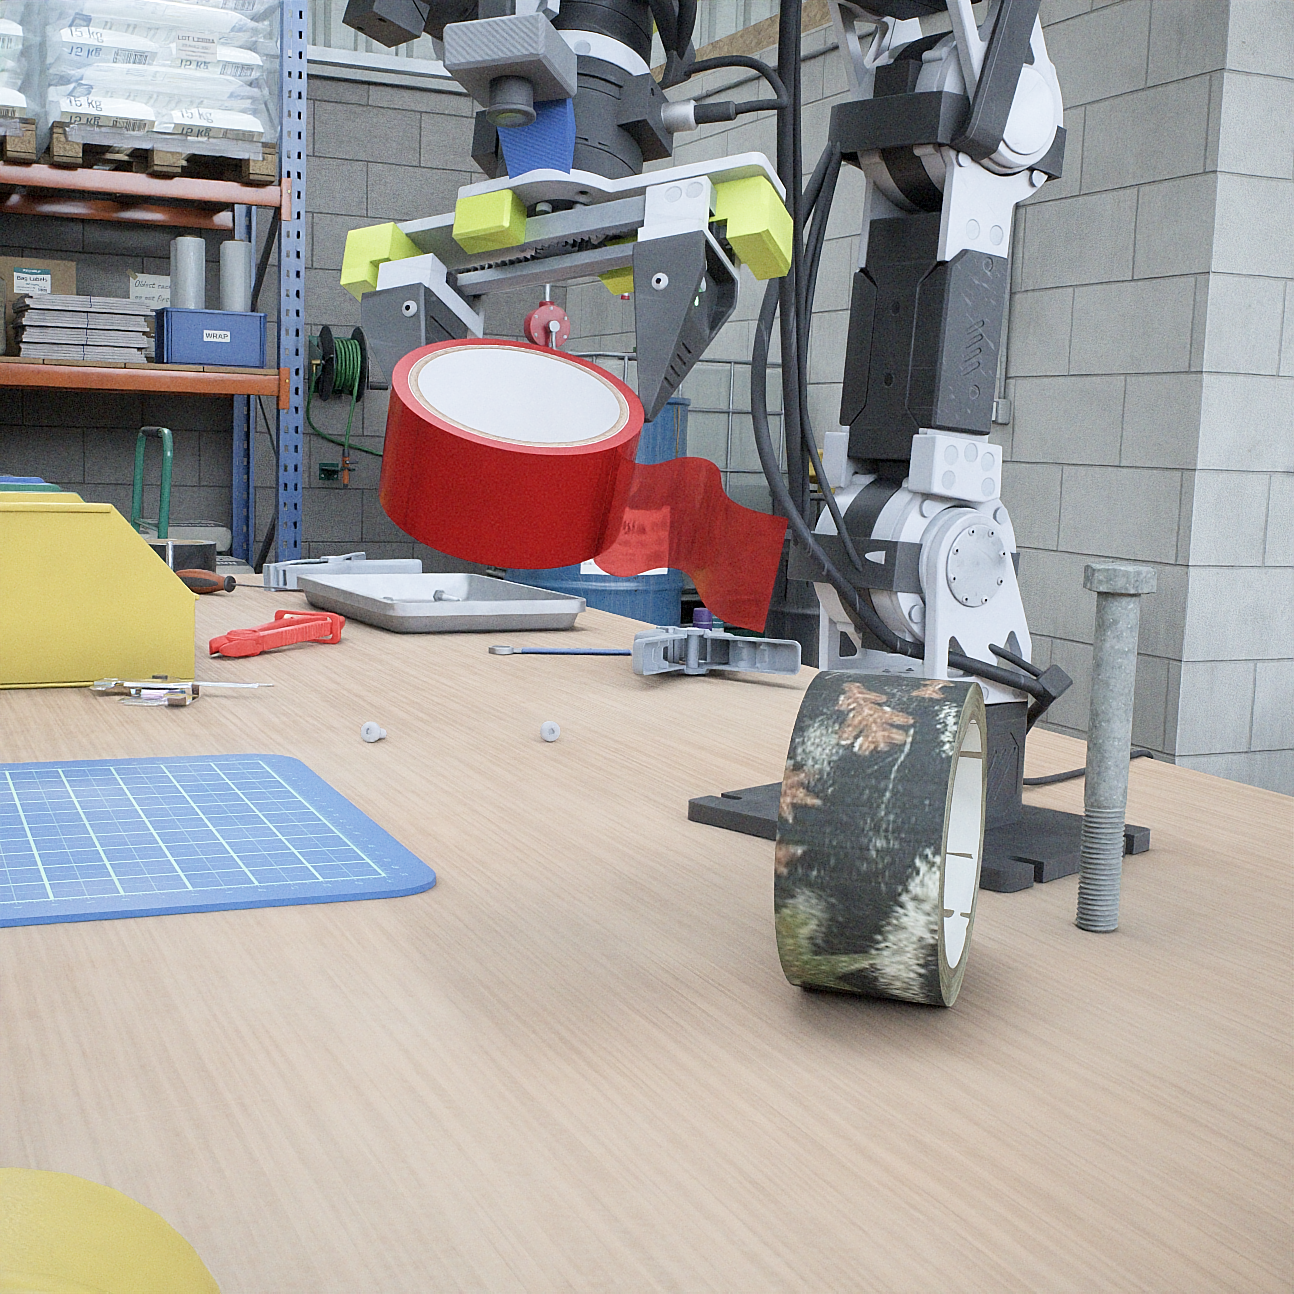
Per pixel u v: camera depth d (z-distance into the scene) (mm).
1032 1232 407
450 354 587
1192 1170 446
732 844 790
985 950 636
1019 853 751
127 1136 444
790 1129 464
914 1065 515
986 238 768
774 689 1293
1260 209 4473
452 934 633
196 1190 414
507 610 1590
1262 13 4399
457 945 619
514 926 646
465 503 548
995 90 741
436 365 583
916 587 766
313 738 1022
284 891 672
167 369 6623
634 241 643
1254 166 4448
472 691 1230
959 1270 387
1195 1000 586
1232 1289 383
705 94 7001
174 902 651
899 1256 393
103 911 636
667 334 583
